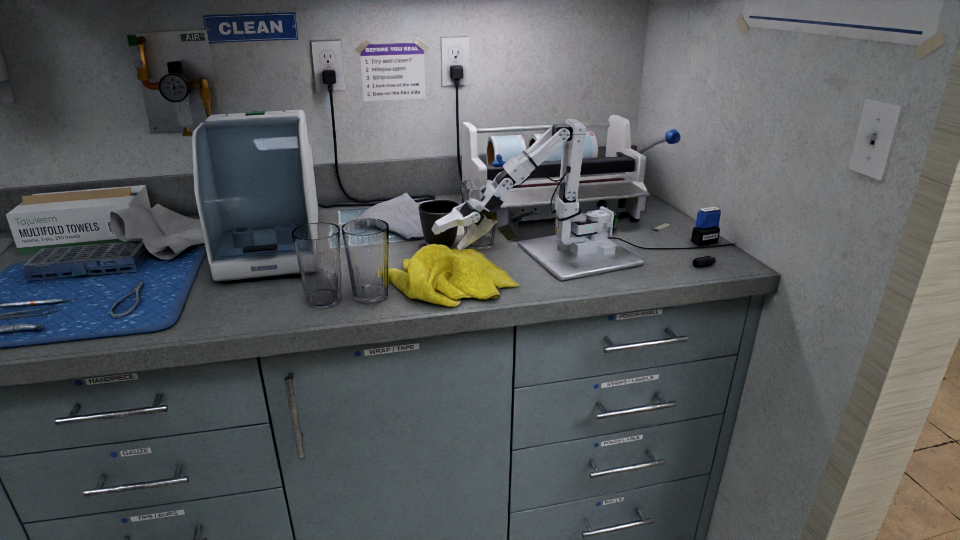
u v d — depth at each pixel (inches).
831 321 39.84
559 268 44.45
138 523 41.84
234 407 39.65
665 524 55.24
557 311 40.90
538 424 46.33
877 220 35.42
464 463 46.29
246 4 50.63
